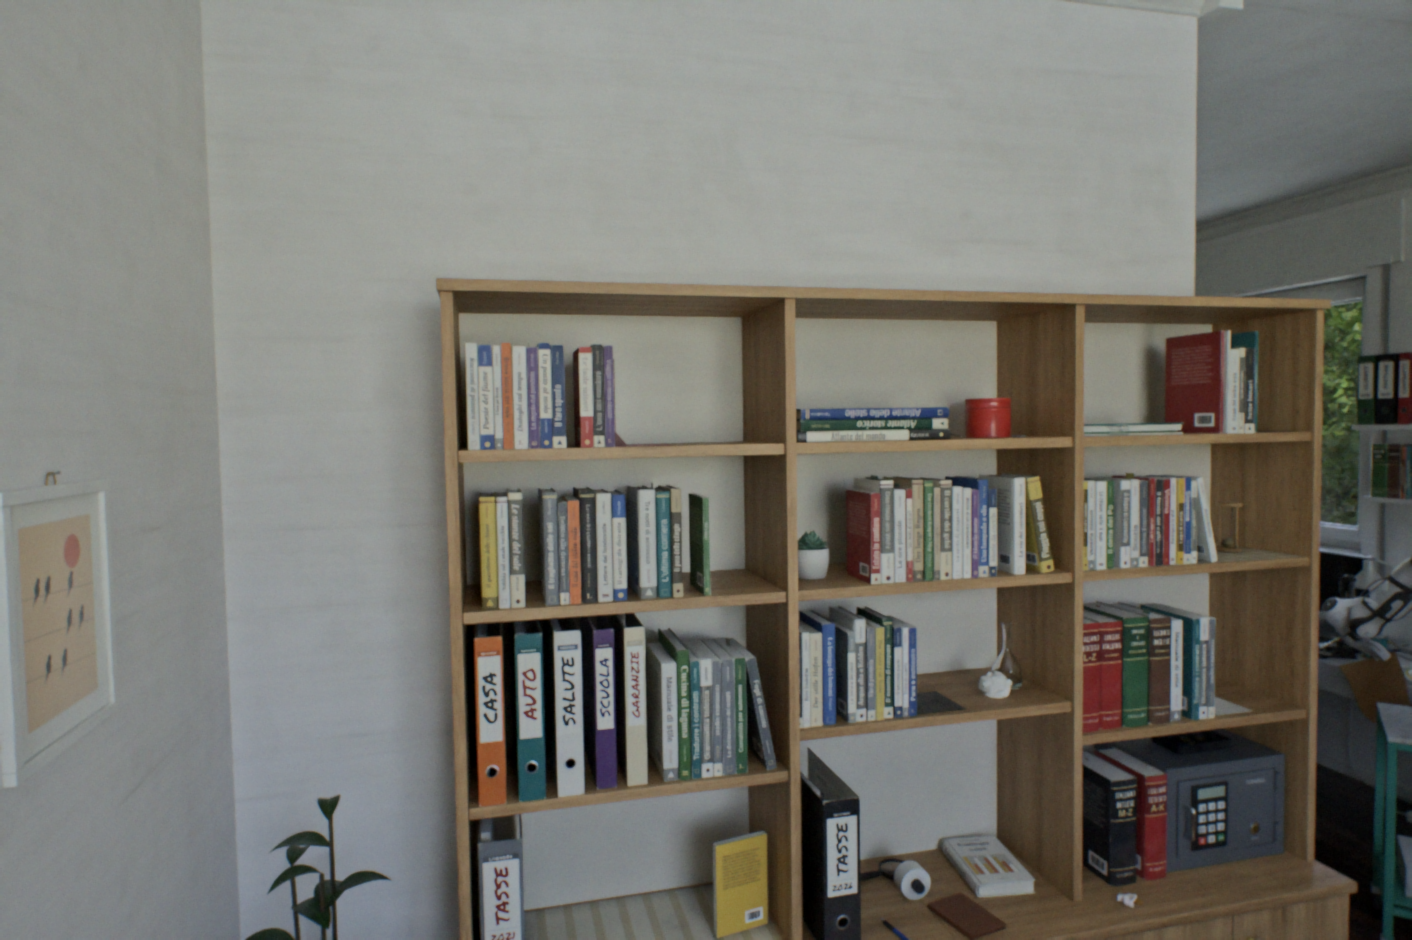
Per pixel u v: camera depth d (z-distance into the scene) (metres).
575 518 1.632
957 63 2.109
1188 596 2.316
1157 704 1.970
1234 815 2.070
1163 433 1.968
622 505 1.654
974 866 2.013
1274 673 2.142
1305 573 2.052
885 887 1.987
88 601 1.154
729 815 2.025
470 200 1.846
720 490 1.986
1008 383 2.099
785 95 2.007
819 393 2.035
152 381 1.412
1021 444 1.841
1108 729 1.945
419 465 1.844
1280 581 2.118
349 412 1.806
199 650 1.598
